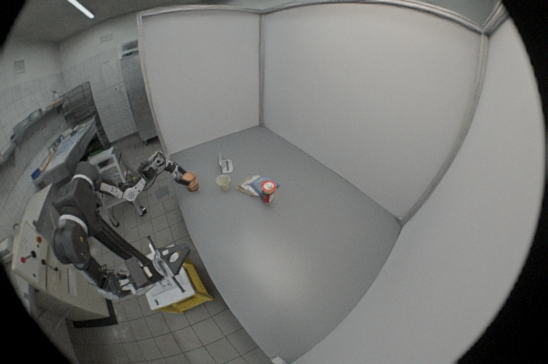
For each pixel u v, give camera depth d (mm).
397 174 608
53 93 944
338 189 844
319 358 166
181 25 689
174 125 1011
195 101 1023
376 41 472
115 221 1226
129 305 636
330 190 840
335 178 917
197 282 896
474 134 197
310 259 538
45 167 670
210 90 1049
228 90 1132
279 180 907
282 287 450
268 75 1162
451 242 144
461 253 93
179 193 800
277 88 1137
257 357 509
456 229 150
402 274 263
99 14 986
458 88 252
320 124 937
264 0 1594
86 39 1221
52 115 977
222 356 491
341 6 502
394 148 593
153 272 263
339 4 503
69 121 1542
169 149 1068
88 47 1352
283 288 447
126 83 1852
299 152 1134
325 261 524
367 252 526
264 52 1093
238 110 1275
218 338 622
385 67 497
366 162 750
